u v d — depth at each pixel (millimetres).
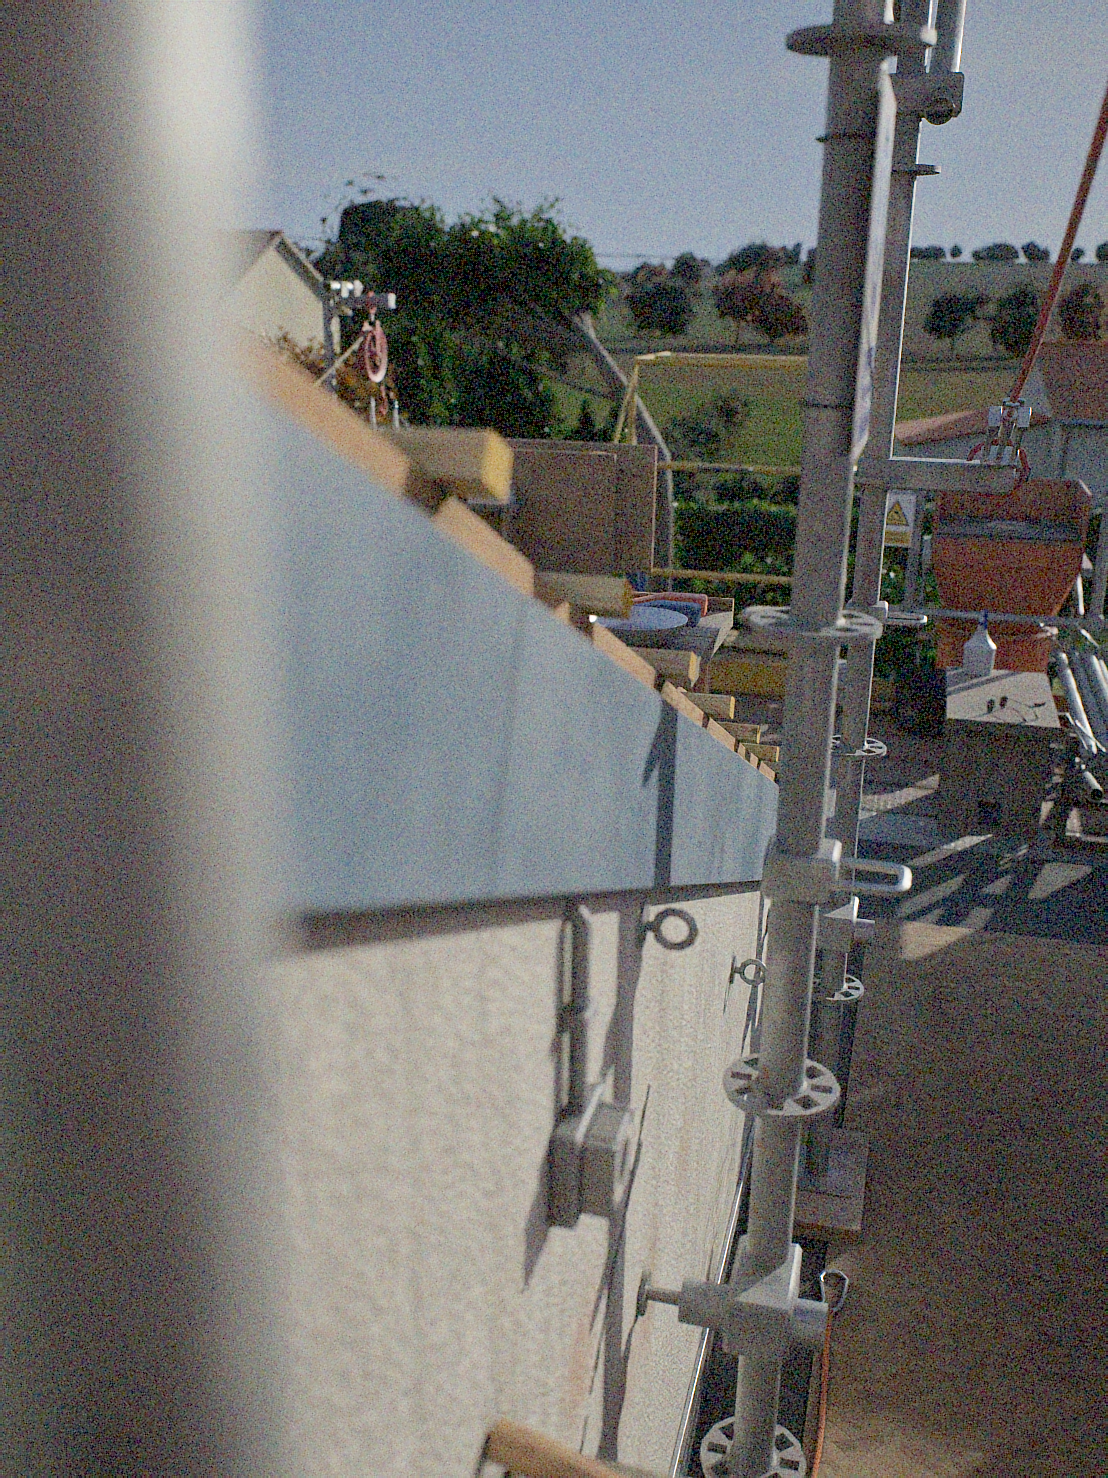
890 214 2254
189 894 142
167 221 124
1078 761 4909
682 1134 1713
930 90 2178
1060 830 4637
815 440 1225
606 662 920
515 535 4633
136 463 126
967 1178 2872
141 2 117
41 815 130
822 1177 2807
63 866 133
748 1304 1437
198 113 126
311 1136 566
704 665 1924
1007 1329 2452
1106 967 3801
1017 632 6004
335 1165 595
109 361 122
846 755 2499
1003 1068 3289
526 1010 893
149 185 122
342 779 504
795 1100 1420
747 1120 2624
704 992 1792
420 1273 727
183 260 126
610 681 938
